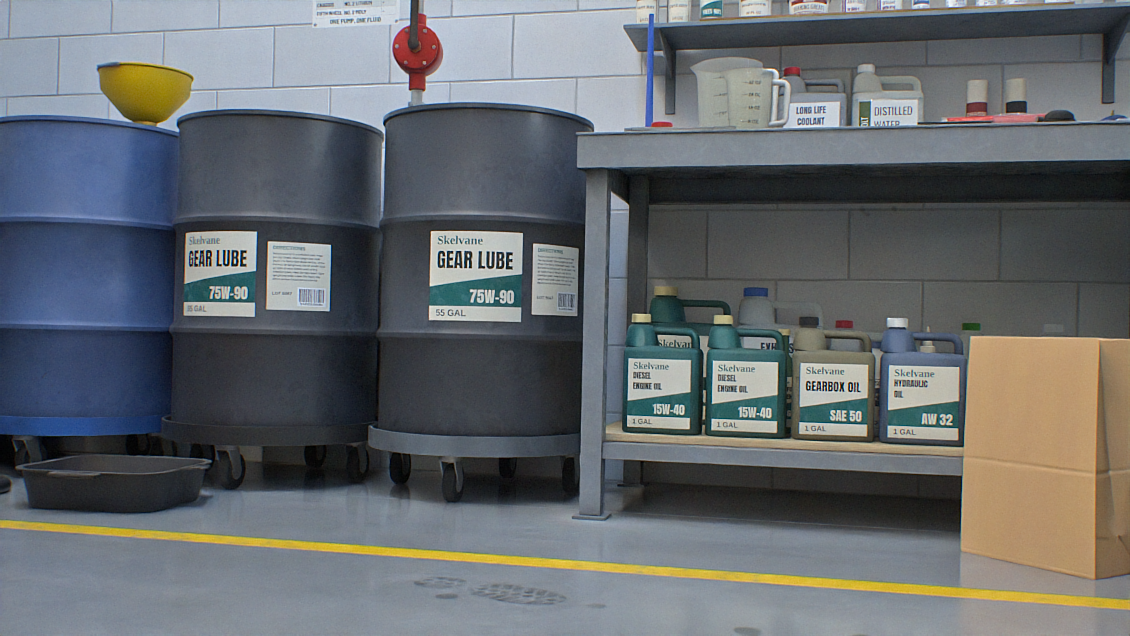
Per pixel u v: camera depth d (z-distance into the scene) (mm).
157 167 3144
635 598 1779
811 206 3112
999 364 2192
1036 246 2971
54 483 2498
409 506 2671
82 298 3012
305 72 3485
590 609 1700
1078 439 2033
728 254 3164
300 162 2881
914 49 3054
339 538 2238
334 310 2938
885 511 2759
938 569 2061
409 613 1652
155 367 3147
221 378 2857
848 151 2386
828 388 2498
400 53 2964
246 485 2968
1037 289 2969
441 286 2721
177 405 2954
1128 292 2916
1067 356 2064
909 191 3032
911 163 2366
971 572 2041
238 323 2850
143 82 3082
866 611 1726
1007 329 2985
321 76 3472
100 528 2289
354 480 3078
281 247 2862
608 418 3237
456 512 2597
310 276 2892
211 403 2865
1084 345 2037
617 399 3232
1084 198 2901
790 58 3133
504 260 2714
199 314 2888
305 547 2136
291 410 2870
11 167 3023
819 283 3103
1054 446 2074
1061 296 2955
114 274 3051
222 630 1536
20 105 3729
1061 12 2754
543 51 3303
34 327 2983
